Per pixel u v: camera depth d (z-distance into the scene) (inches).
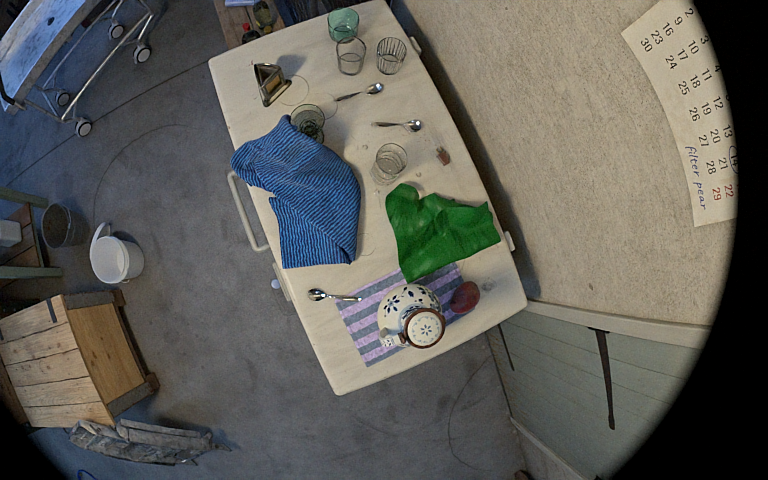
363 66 39.54
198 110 74.93
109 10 80.91
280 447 61.94
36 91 77.51
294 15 71.50
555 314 35.12
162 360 65.32
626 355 22.62
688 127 12.40
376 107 38.65
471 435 61.84
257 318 67.31
